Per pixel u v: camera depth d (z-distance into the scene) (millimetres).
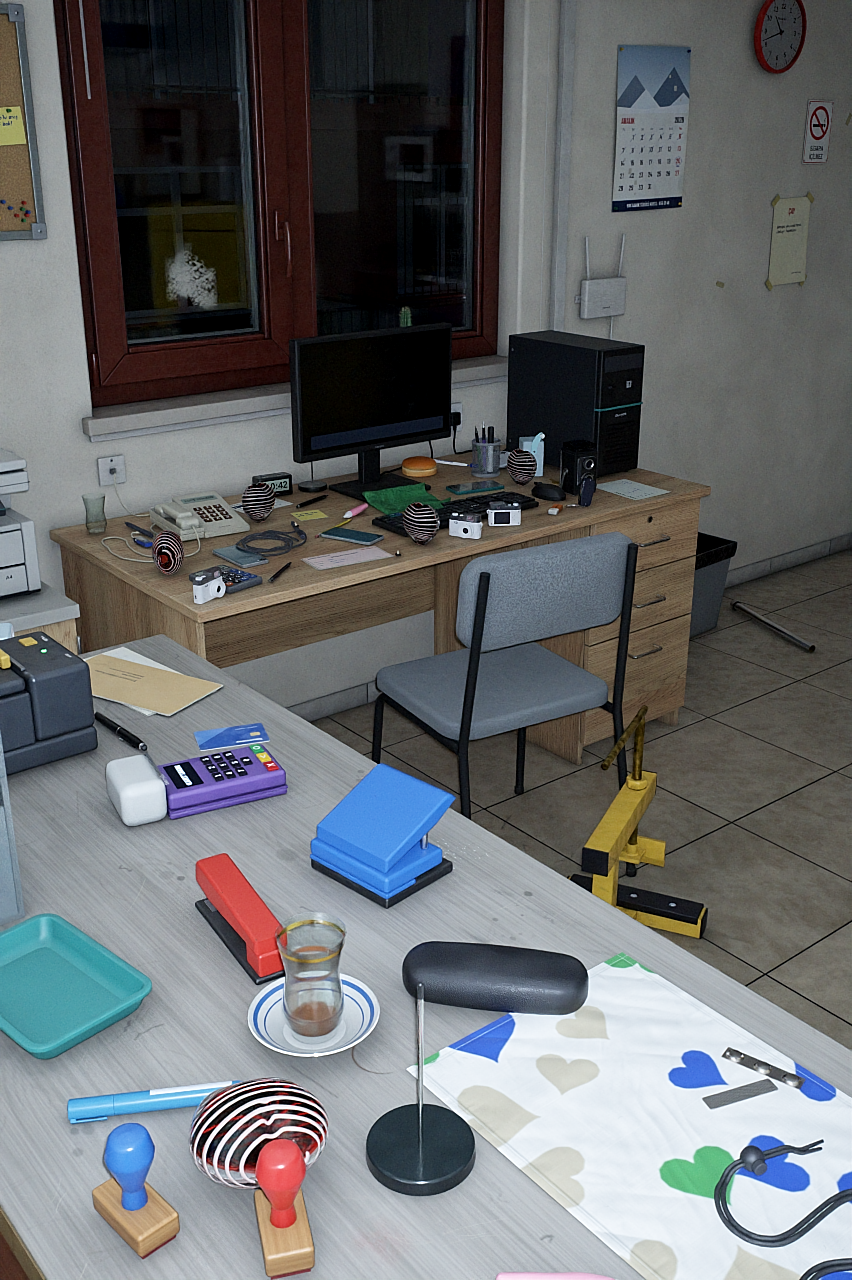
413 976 1070
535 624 2684
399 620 3927
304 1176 822
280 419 3446
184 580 2755
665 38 3933
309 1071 1004
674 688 3698
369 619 3759
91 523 3159
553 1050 1026
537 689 2905
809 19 4322
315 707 3806
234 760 1433
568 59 3685
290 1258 815
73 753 1499
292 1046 1021
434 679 2958
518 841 3168
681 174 4142
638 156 3994
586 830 3219
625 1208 875
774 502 4993
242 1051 1026
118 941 1165
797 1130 944
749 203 4397
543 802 3354
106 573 2928
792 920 2851
